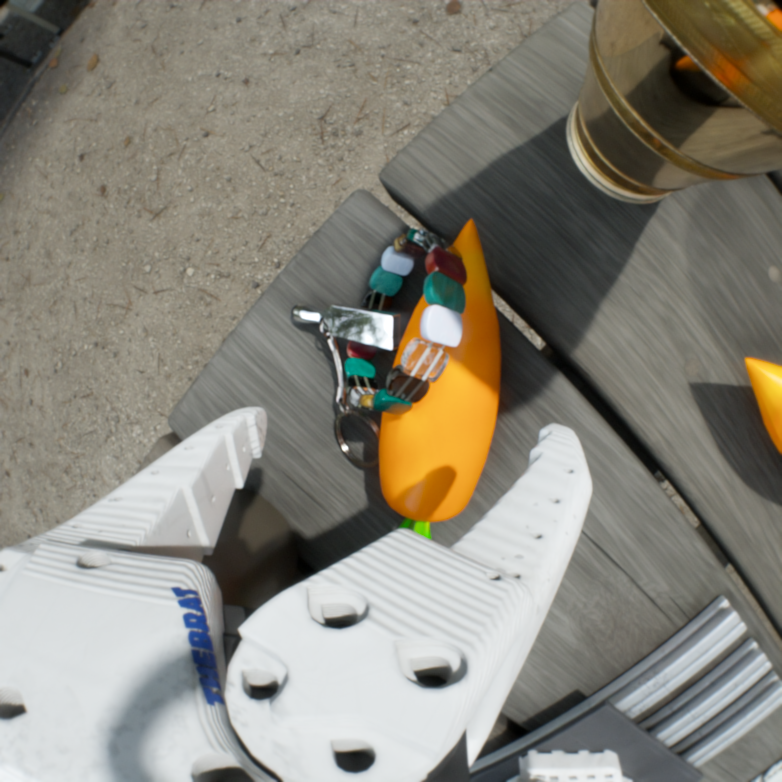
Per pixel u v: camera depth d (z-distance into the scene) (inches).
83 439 43.74
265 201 37.04
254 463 8.67
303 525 8.75
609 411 8.69
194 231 38.30
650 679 7.59
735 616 7.04
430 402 6.35
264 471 8.67
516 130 7.04
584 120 5.67
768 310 6.83
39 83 37.81
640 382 7.47
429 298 5.49
